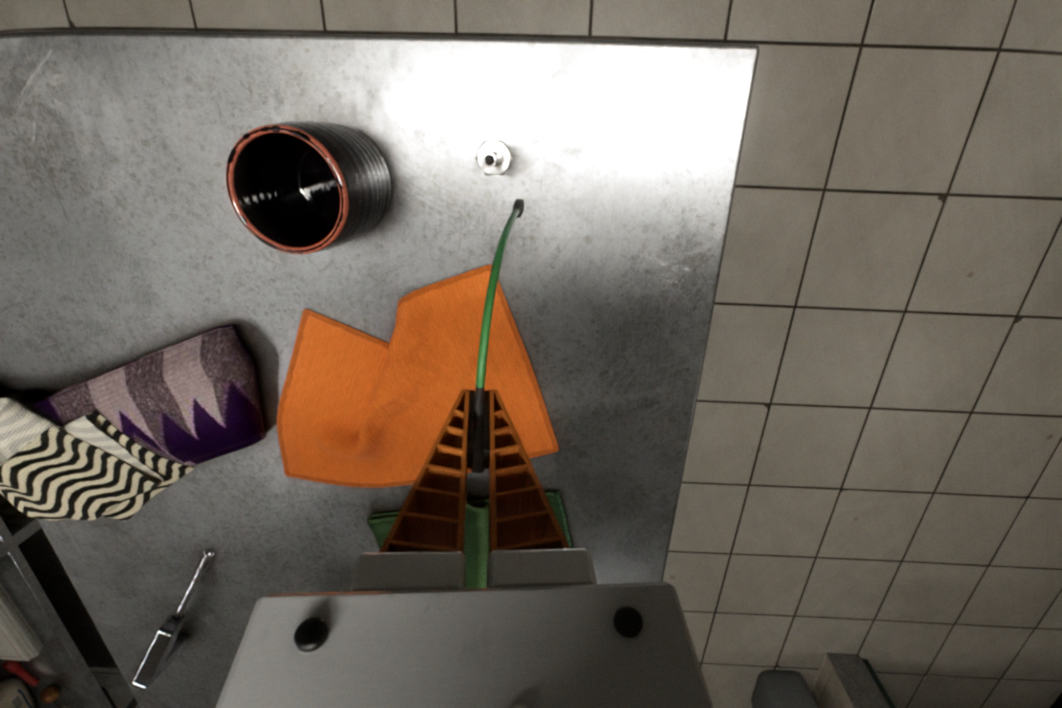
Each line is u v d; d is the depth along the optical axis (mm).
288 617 96
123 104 349
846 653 1902
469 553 492
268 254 393
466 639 96
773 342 1360
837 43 1058
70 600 1944
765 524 1639
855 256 1250
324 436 454
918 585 1733
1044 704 1992
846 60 1069
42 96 349
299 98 343
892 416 1445
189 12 1076
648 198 364
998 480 1528
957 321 1313
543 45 325
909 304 1298
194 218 383
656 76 330
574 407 443
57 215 385
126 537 536
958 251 1235
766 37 1057
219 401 408
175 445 436
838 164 1159
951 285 1272
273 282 403
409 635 95
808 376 1400
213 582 562
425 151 356
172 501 511
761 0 1029
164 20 1084
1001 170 1151
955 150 1137
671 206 366
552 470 474
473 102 341
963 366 1369
